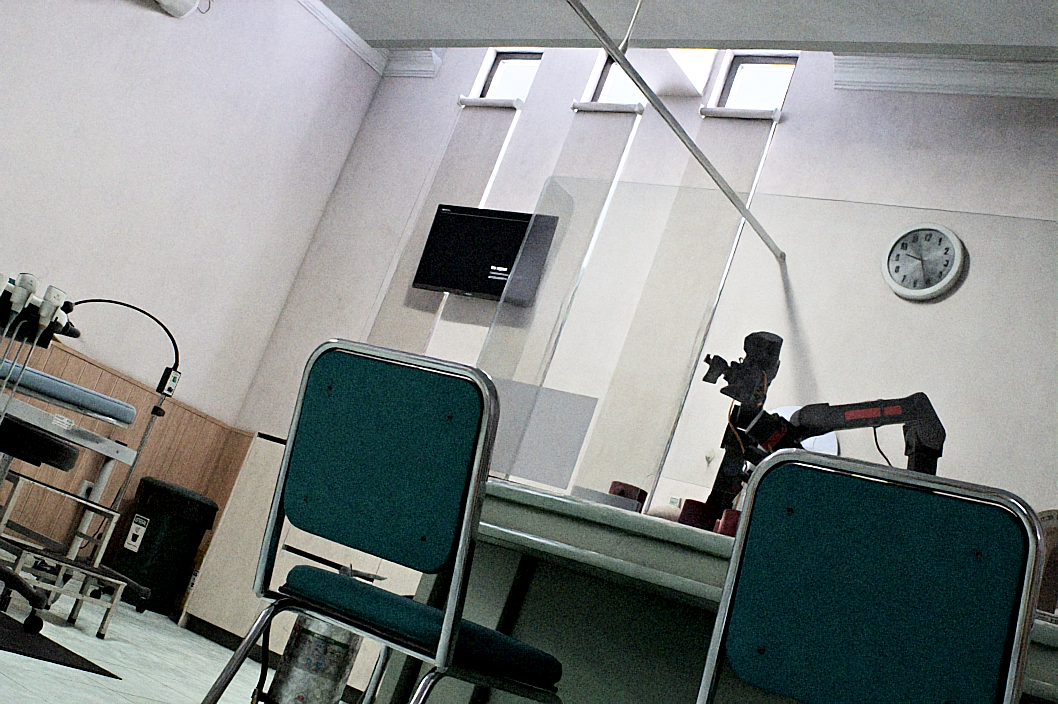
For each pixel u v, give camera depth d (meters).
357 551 5.148
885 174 5.086
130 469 5.482
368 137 6.859
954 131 4.995
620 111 5.915
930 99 5.111
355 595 1.991
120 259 5.808
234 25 6.133
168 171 5.953
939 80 5.083
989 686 1.452
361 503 1.971
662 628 2.320
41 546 5.664
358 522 1.969
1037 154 4.764
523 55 6.580
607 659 2.353
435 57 6.748
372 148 6.805
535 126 6.227
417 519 1.903
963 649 1.477
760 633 1.642
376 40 6.113
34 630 3.363
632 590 2.383
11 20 5.172
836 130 5.294
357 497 1.978
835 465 1.619
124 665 3.514
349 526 1.979
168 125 5.912
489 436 1.862
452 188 6.325
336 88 6.750
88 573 3.864
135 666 3.587
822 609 1.595
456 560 1.851
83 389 4.194
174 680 3.618
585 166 5.921
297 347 6.493
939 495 1.533
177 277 6.090
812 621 1.600
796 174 5.313
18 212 5.343
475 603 2.520
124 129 5.717
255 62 6.277
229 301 6.376
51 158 5.434
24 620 3.622
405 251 6.323
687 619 2.301
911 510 1.546
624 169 5.818
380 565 5.057
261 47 6.292
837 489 1.611
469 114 6.479
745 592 1.667
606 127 5.950
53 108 5.403
